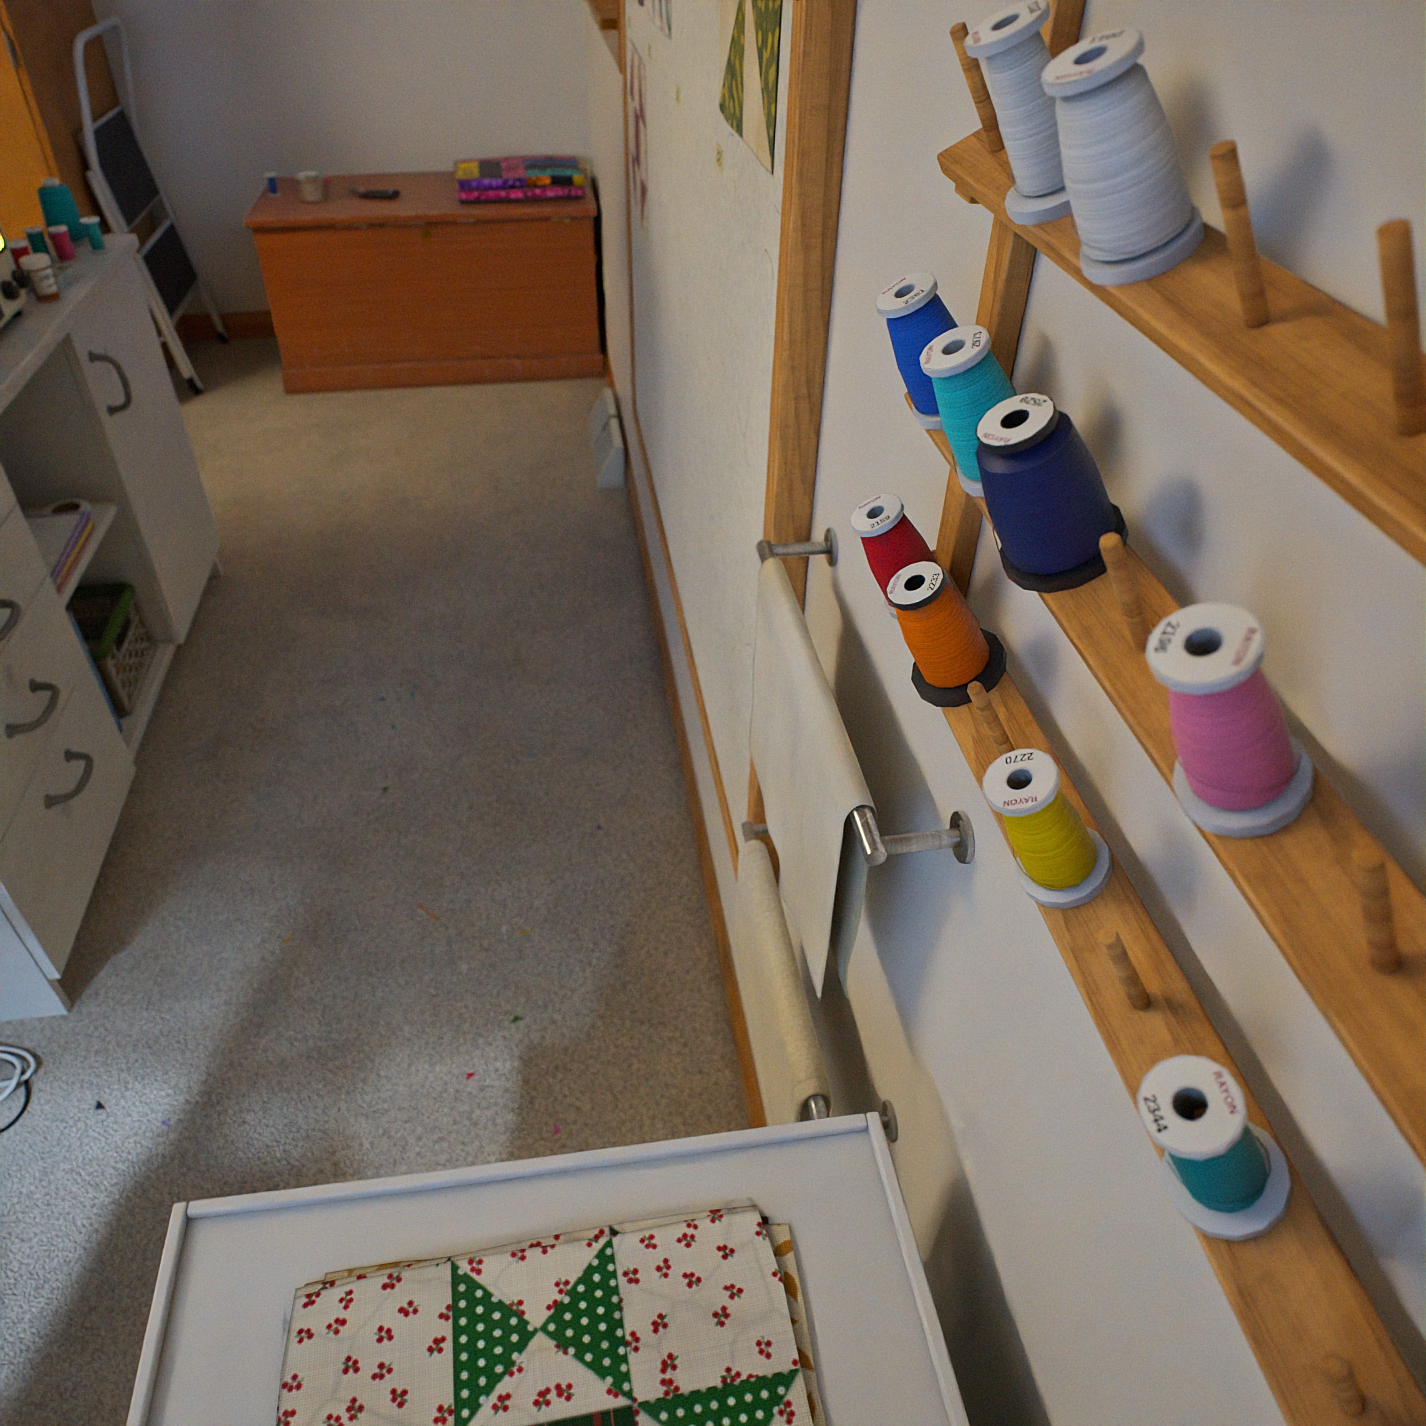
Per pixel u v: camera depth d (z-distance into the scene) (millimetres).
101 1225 1285
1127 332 354
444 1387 481
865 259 631
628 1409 475
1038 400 322
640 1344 497
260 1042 1486
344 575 2395
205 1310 510
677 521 1500
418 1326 501
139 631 1956
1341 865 244
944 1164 627
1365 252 247
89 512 1763
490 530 2552
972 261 476
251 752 1943
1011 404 327
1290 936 240
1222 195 228
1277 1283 268
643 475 2323
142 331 1968
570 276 3046
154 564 1942
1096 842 370
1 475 1417
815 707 618
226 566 2417
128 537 1895
